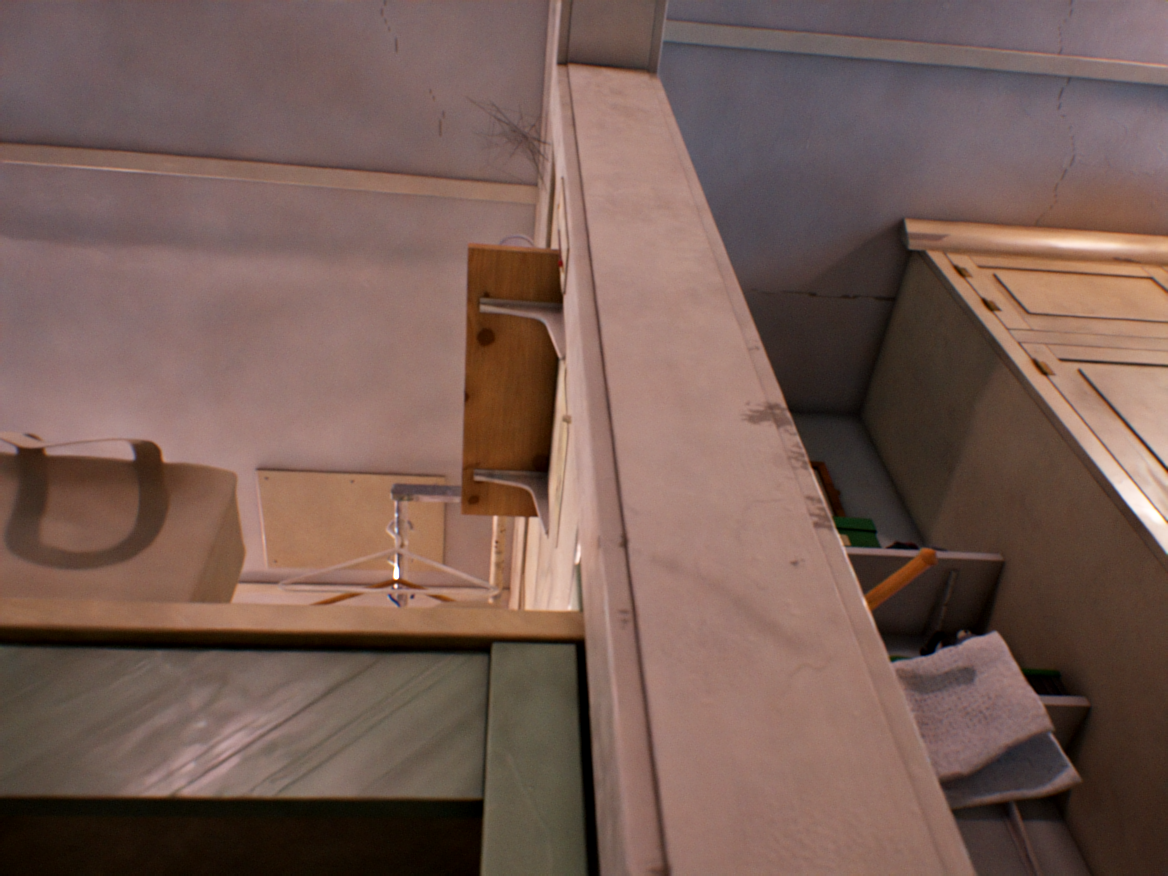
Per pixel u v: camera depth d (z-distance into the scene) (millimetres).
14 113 2005
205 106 2019
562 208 1244
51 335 2292
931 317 2167
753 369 898
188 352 2338
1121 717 1470
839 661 609
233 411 2438
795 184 2187
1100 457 1579
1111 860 1477
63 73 1967
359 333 2334
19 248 2168
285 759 703
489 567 2786
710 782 528
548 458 1685
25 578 825
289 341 2336
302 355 2360
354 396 2434
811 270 2310
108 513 920
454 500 1880
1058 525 1654
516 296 1504
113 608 783
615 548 681
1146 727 1414
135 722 716
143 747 700
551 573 1472
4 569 834
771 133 2118
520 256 1466
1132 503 1483
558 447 1432
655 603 634
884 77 2067
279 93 2013
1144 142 2182
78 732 705
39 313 2259
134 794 670
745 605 641
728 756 543
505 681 766
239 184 2115
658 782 526
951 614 1888
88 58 1954
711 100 2070
